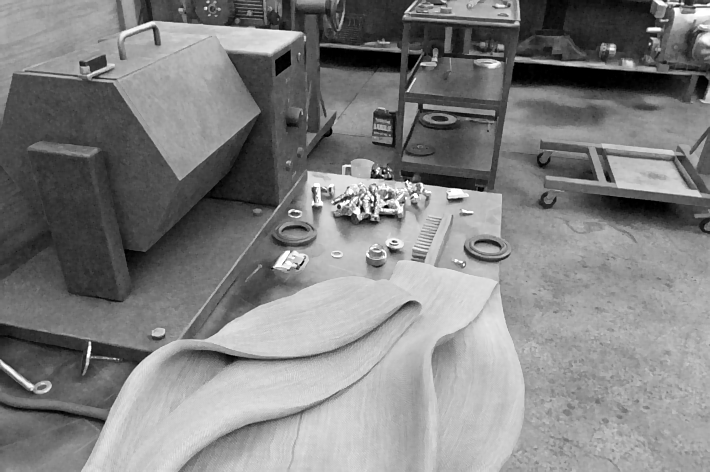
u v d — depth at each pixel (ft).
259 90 2.774
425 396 1.706
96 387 2.043
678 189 9.197
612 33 16.743
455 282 2.477
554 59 15.631
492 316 2.380
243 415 1.753
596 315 7.205
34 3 2.837
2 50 2.689
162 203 2.190
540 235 8.884
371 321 2.189
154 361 1.902
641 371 6.365
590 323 7.066
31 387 2.003
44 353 2.185
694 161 10.149
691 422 5.756
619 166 10.243
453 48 17.603
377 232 3.025
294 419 1.929
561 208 9.677
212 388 1.960
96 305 2.328
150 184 2.159
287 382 2.022
